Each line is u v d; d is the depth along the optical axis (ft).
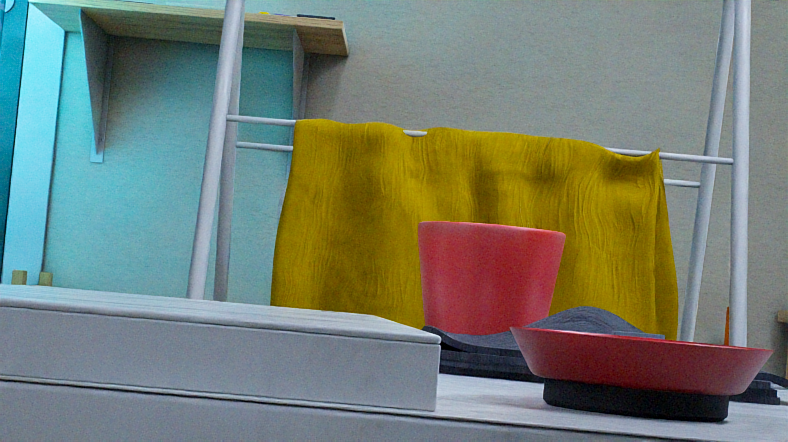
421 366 1.743
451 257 3.539
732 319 4.715
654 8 11.485
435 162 4.867
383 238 4.777
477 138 4.877
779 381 2.765
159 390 1.712
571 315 3.281
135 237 11.409
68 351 1.726
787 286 11.366
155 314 1.732
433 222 3.580
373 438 1.707
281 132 11.447
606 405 1.998
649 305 4.833
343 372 1.739
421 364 1.743
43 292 2.540
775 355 11.338
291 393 1.735
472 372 2.793
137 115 11.459
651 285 4.836
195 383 1.730
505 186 4.830
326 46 11.118
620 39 11.474
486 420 1.707
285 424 1.708
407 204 4.789
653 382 1.965
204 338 1.733
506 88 11.458
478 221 4.869
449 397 2.057
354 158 4.857
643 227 4.855
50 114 11.417
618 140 11.432
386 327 2.008
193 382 1.730
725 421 2.073
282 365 1.736
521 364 2.754
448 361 2.789
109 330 1.729
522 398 2.195
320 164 4.837
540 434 1.707
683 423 1.944
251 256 11.397
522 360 2.754
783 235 11.387
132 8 10.371
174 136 11.449
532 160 4.854
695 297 5.834
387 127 4.848
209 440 1.708
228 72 4.944
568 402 2.034
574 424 1.741
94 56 11.033
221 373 1.732
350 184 4.851
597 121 11.441
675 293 4.931
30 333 1.725
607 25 11.480
